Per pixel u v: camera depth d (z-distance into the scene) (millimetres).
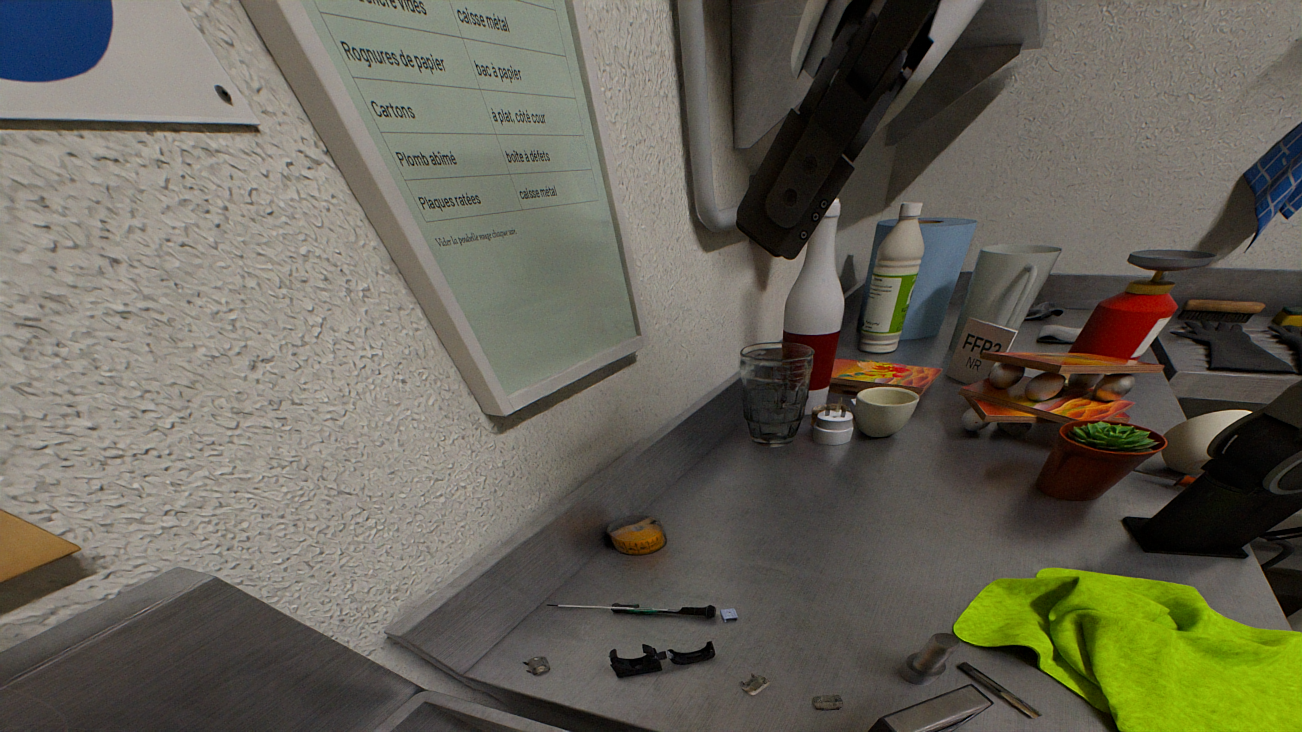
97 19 151
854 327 1080
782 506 541
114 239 171
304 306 226
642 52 345
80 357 174
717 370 644
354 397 260
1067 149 945
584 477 468
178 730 221
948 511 526
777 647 387
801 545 487
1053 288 1129
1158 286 741
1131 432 484
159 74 165
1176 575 439
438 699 336
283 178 204
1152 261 708
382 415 276
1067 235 1055
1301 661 361
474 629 367
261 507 240
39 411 170
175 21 164
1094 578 435
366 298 248
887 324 884
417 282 259
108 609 197
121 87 159
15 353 162
